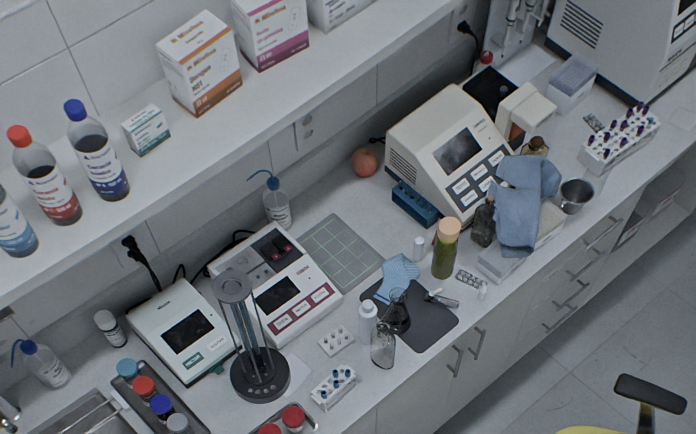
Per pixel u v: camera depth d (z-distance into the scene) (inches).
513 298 86.61
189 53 57.19
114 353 77.15
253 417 74.17
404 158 81.60
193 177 58.94
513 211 80.59
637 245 120.30
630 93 88.89
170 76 59.40
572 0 87.33
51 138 59.67
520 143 87.32
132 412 74.39
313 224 84.04
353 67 63.57
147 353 77.17
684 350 117.75
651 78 85.69
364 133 86.61
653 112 90.24
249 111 61.61
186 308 74.83
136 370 72.31
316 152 83.10
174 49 57.33
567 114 90.34
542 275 88.25
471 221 82.20
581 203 81.49
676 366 116.60
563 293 101.97
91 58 57.41
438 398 95.37
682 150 87.88
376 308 72.75
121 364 72.37
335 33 65.10
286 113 61.56
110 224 56.95
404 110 89.20
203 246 80.25
